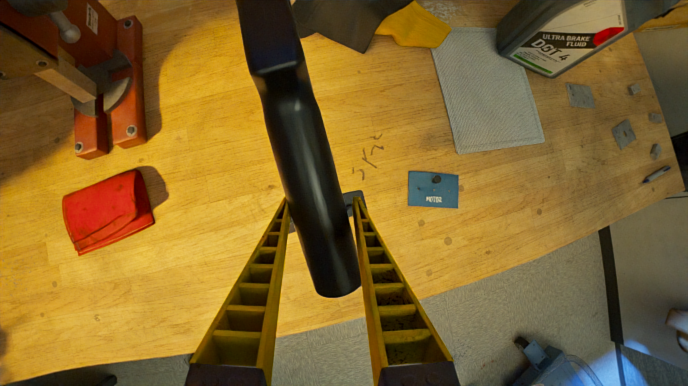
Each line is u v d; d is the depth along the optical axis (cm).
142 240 47.1
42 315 42.9
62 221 45.4
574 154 58.3
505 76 57.9
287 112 15.8
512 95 57.5
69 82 34.5
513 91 57.7
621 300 142.3
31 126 46.3
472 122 55.7
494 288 145.9
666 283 115.7
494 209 54.5
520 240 54.5
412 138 54.2
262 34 13.7
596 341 150.0
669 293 114.8
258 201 50.1
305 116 16.0
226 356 10.6
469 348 141.1
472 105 56.1
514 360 142.9
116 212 43.1
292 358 131.7
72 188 46.3
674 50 96.5
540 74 59.5
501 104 56.9
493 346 142.5
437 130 54.9
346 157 52.5
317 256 17.4
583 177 58.0
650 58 105.0
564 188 57.0
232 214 49.4
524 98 57.8
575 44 45.8
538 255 54.7
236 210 49.5
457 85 56.2
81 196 44.5
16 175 45.0
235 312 11.2
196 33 52.0
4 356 41.4
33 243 44.1
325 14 53.9
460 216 53.6
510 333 144.3
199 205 48.9
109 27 43.6
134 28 47.0
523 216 55.1
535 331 146.0
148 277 46.5
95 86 40.8
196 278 47.5
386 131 53.8
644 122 63.0
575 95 59.9
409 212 52.7
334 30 54.0
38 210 44.9
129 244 46.7
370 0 52.3
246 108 51.5
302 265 49.7
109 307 44.9
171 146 49.4
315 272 17.9
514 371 142.3
